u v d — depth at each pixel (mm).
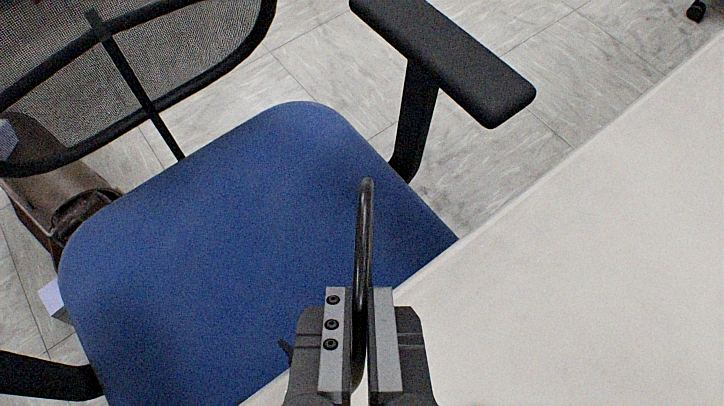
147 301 557
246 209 616
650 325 254
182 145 1229
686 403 233
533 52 1359
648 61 1339
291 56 1372
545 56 1351
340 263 577
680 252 274
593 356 248
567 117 1242
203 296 562
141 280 570
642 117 324
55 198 843
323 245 589
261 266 581
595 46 1370
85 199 880
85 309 553
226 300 559
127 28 510
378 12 504
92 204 905
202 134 1244
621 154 309
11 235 1113
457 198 1133
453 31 487
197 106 1291
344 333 107
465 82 453
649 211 288
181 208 616
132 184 1175
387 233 592
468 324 258
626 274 269
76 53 490
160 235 599
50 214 833
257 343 534
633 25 1414
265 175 639
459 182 1154
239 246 593
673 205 290
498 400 239
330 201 617
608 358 247
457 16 1439
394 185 626
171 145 684
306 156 650
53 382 496
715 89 336
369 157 648
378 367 98
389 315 113
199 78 664
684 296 261
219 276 574
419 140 623
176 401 500
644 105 329
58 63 483
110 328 541
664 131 318
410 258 575
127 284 567
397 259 575
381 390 93
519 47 1370
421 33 486
